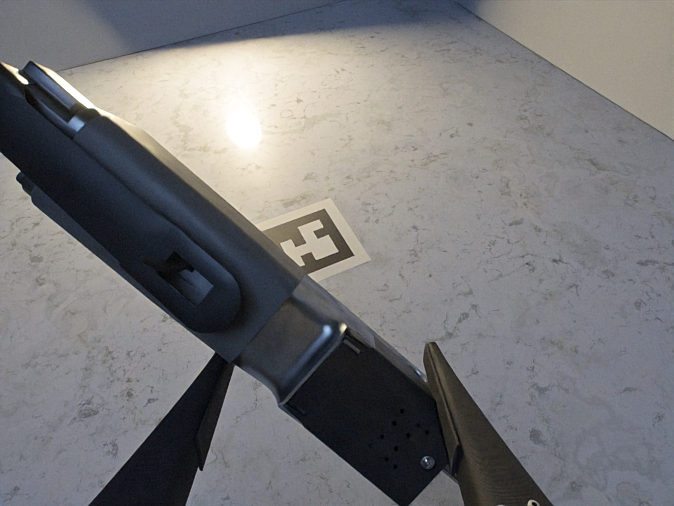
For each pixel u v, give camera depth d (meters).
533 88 0.607
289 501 0.309
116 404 0.356
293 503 0.308
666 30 0.493
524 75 0.627
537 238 0.445
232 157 0.541
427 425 0.156
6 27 0.618
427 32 0.715
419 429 0.156
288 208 0.484
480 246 0.441
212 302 0.135
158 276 0.136
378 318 0.395
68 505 0.313
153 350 0.384
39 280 0.435
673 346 0.369
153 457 0.122
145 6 0.671
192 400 0.142
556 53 0.629
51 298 0.422
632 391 0.347
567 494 0.305
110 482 0.115
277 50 0.698
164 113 0.603
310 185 0.505
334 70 0.655
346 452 0.157
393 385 0.155
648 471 0.312
